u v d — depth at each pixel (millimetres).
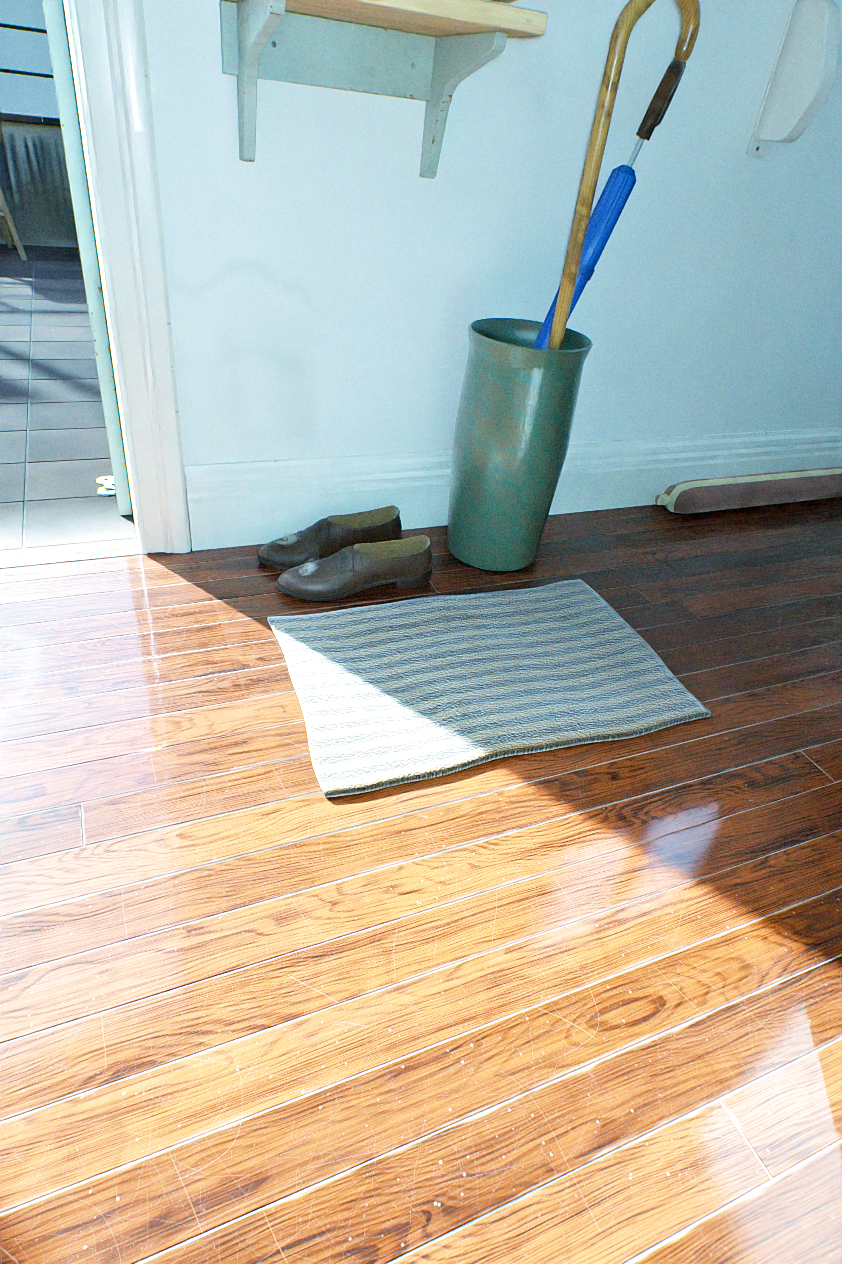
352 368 1321
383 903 806
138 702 1029
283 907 789
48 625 1151
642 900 844
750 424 1788
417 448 1468
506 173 1229
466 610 1292
